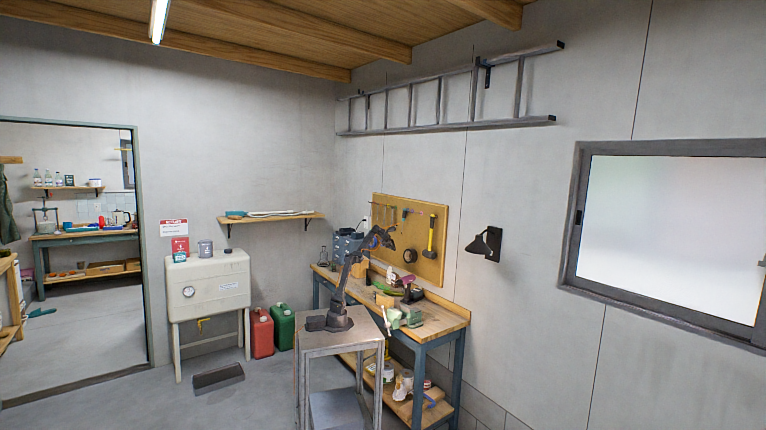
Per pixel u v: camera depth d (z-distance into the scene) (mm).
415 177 2559
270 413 2430
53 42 2238
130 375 2773
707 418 1281
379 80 2861
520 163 1848
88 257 4579
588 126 1559
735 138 1178
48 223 4065
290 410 2467
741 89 1160
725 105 1193
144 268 2733
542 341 1805
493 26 1935
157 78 2597
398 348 2854
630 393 1484
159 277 2804
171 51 2624
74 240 4111
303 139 3369
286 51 2735
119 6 2009
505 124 1909
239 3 1781
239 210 3105
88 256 4577
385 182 2876
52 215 4303
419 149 2505
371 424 2192
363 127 3105
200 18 2137
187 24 2247
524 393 1911
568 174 1644
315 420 2062
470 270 2177
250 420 2358
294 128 3297
